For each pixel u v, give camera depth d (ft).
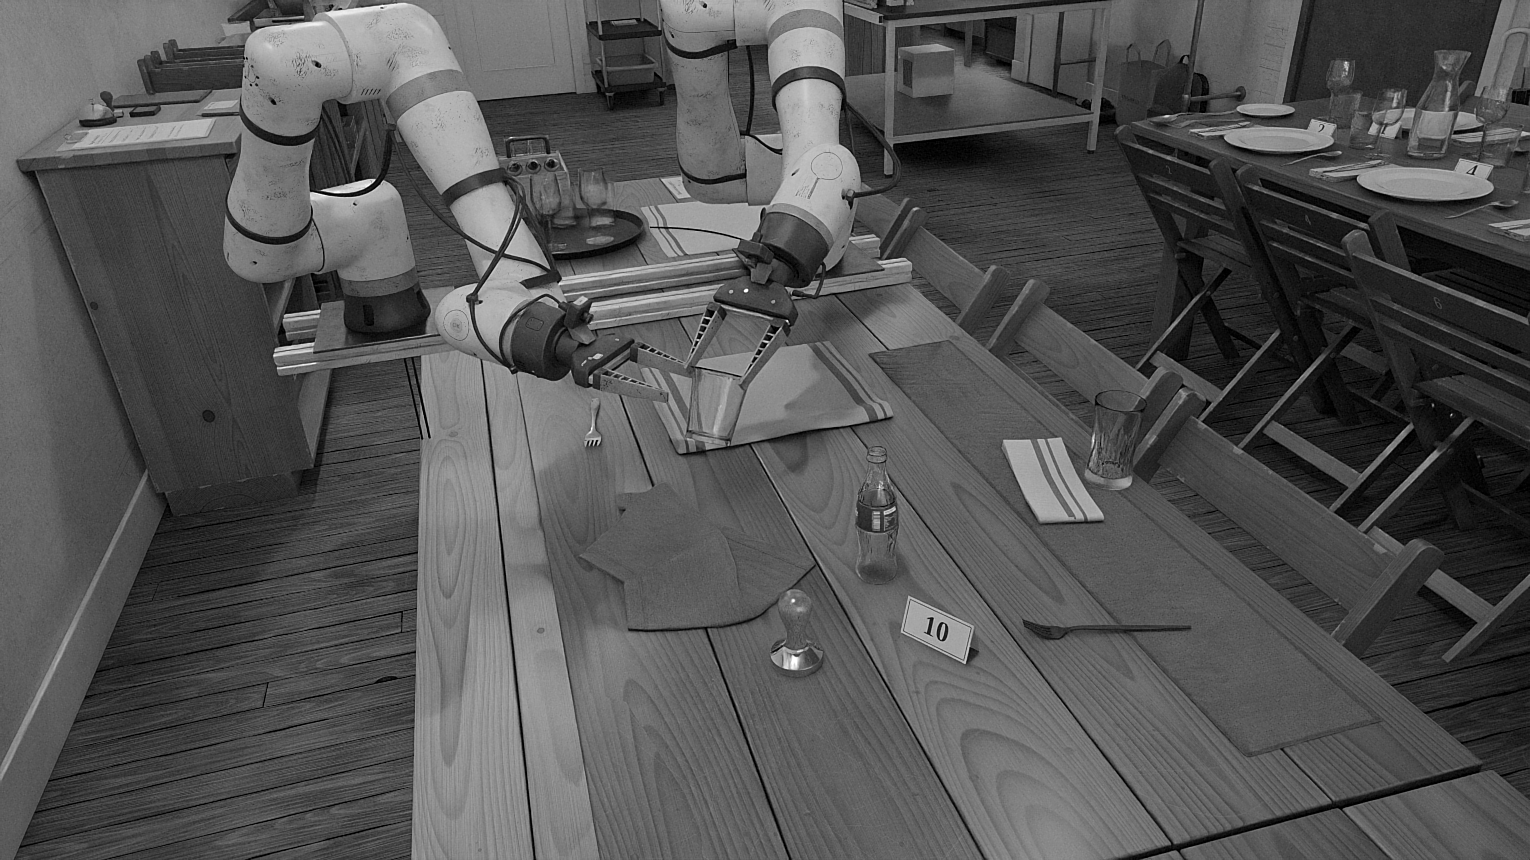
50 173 8.257
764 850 3.098
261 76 4.775
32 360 7.796
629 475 5.044
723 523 4.638
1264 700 3.547
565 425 5.531
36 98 8.732
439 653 5.535
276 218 5.513
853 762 3.381
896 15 17.575
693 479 4.984
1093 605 4.027
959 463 5.005
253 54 4.728
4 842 6.304
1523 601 7.203
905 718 3.557
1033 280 6.568
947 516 4.609
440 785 4.734
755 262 4.533
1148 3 20.956
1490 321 6.280
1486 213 7.830
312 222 5.923
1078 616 3.973
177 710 7.440
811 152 4.772
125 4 11.563
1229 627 3.879
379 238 6.176
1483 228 7.549
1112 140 20.454
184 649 8.028
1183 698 3.573
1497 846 3.024
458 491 6.984
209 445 9.514
